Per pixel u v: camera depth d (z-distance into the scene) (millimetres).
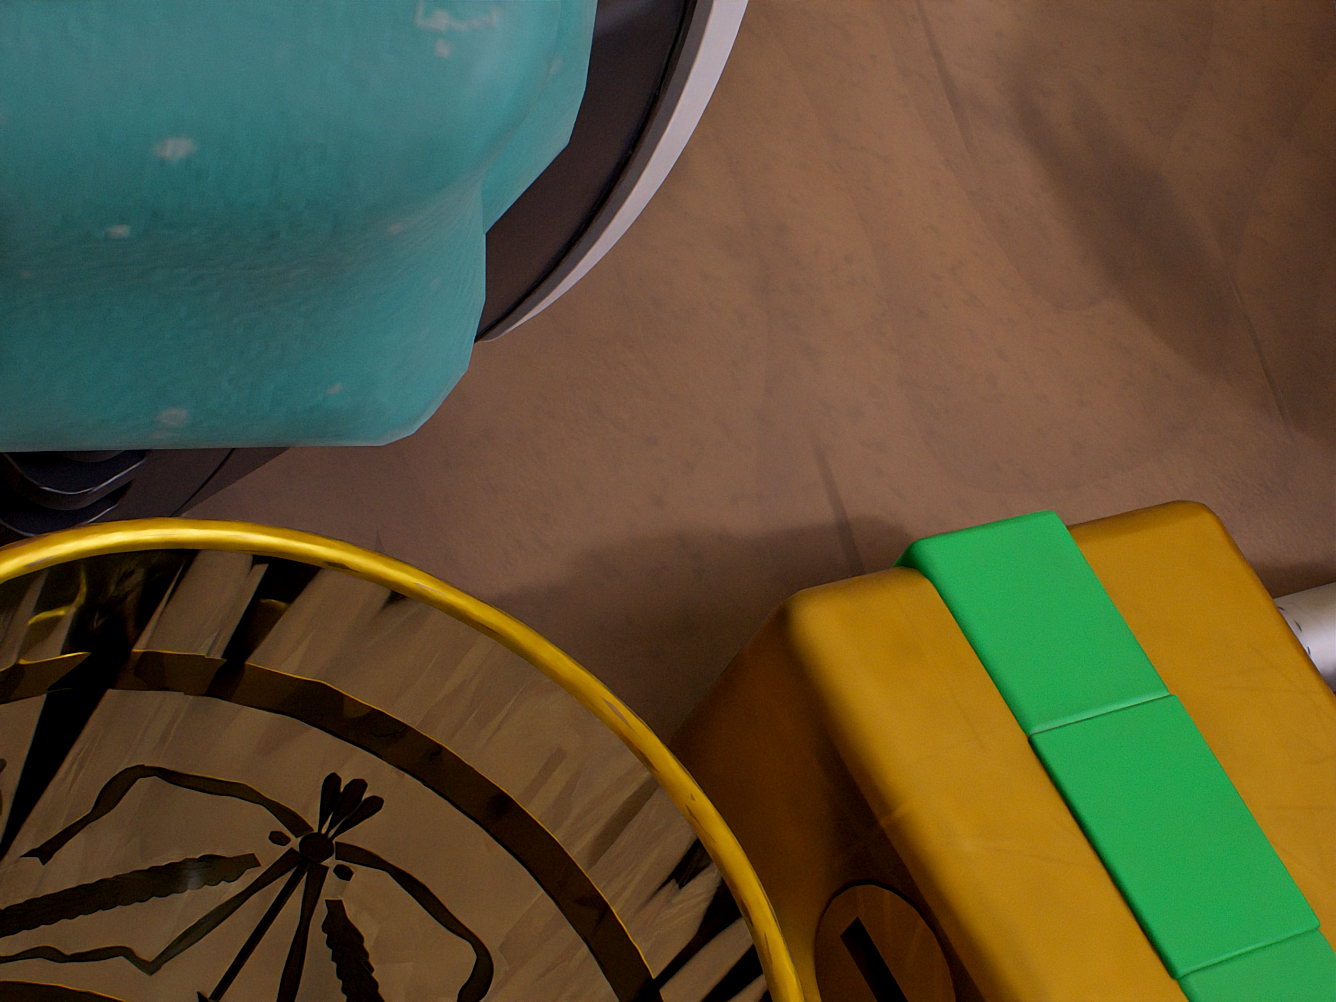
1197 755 257
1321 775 262
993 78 329
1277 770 261
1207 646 265
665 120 251
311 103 72
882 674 248
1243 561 272
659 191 300
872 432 295
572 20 81
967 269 312
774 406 292
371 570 182
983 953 240
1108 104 334
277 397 79
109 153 71
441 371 82
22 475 217
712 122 308
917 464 295
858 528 288
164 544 177
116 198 72
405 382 81
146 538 177
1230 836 254
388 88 72
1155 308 320
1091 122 331
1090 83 335
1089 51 337
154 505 232
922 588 255
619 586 273
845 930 250
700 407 288
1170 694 260
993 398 304
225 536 179
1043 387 308
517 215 243
